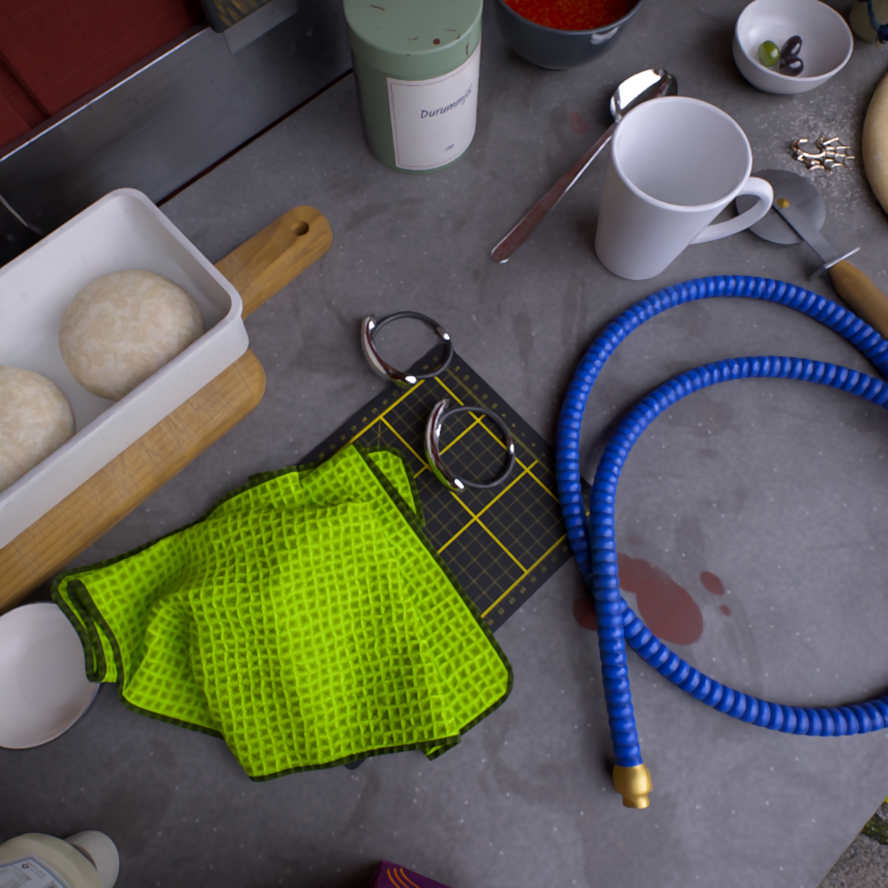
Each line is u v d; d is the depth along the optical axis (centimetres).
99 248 42.0
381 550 38.7
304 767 36.9
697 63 53.3
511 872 35.7
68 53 37.8
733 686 38.5
